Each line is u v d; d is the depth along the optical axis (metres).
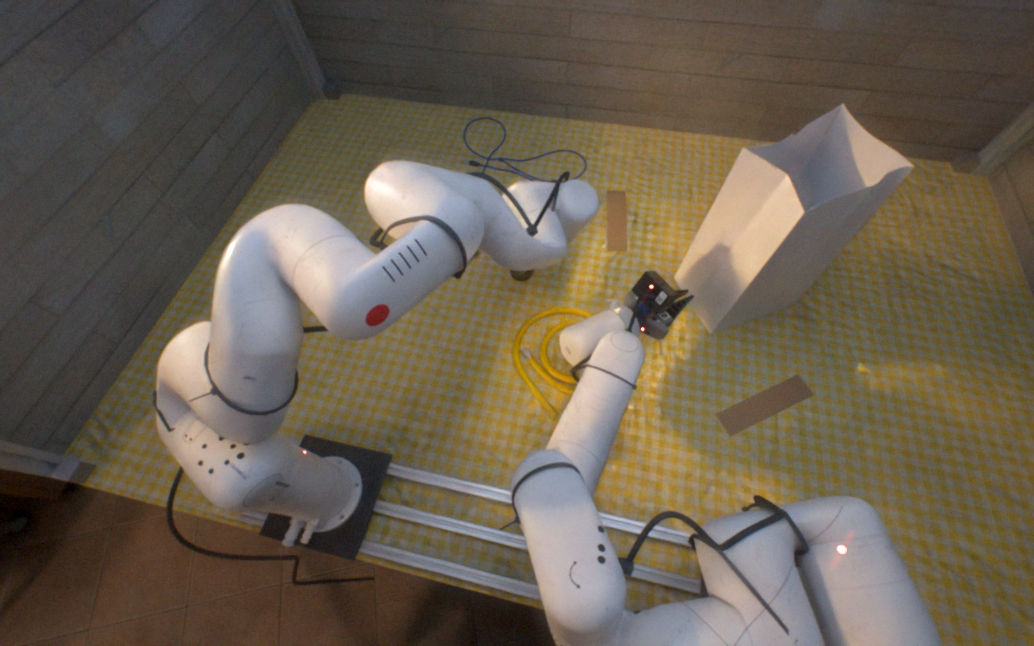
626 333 0.695
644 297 0.745
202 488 0.517
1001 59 0.949
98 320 0.891
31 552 1.538
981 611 0.697
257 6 1.130
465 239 0.458
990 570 0.723
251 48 1.134
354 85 1.370
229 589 1.461
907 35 0.950
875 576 0.437
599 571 0.427
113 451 0.872
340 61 1.308
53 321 0.815
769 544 0.458
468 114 1.332
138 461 0.861
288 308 0.459
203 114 1.036
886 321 0.948
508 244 0.605
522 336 0.954
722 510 0.781
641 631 0.459
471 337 0.966
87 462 0.863
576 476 0.509
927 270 1.006
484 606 1.412
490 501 0.802
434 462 0.839
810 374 0.897
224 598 1.451
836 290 0.990
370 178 0.482
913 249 1.036
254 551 1.514
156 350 0.978
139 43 0.875
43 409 0.824
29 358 0.789
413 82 1.315
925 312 0.955
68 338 0.844
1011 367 0.888
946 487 0.786
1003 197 1.079
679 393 0.887
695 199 1.135
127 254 0.923
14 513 1.546
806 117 1.147
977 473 0.795
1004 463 0.802
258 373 0.449
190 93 0.996
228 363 0.438
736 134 1.230
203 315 1.019
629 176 1.183
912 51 0.972
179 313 1.024
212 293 1.048
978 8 0.886
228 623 1.415
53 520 1.586
